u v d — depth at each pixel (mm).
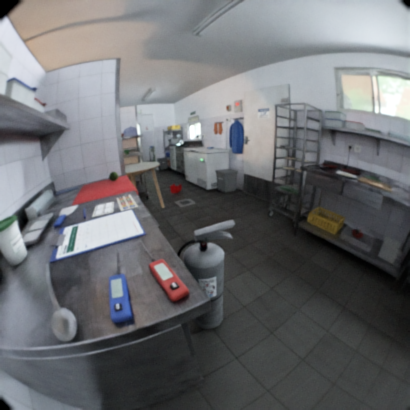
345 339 731
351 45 884
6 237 255
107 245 435
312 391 479
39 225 526
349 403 280
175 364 331
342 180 1313
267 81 2349
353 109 1421
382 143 1231
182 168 4820
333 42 999
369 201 1121
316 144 2043
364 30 505
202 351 848
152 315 252
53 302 214
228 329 998
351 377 450
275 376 642
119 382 253
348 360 575
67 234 475
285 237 2006
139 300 280
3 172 375
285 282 1357
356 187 1214
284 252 1744
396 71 659
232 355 815
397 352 391
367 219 1620
